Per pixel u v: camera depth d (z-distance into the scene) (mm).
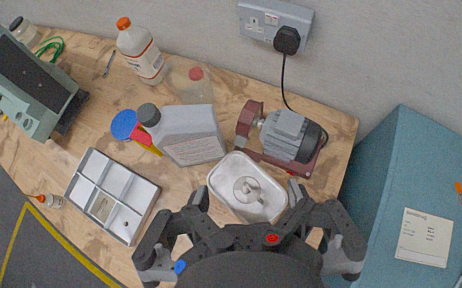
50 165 676
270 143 516
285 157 562
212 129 442
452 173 401
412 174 416
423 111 450
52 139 711
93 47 844
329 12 374
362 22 355
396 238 378
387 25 330
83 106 740
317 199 559
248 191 203
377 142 550
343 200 652
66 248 1407
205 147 517
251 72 677
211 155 574
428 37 297
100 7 664
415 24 294
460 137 424
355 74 480
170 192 605
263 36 457
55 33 942
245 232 141
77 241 579
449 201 382
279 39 410
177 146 482
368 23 349
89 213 602
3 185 1656
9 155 719
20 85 421
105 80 767
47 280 1327
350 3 334
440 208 381
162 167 631
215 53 668
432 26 275
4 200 1600
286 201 203
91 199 606
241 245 129
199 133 442
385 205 404
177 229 169
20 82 418
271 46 537
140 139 567
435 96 391
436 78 354
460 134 425
